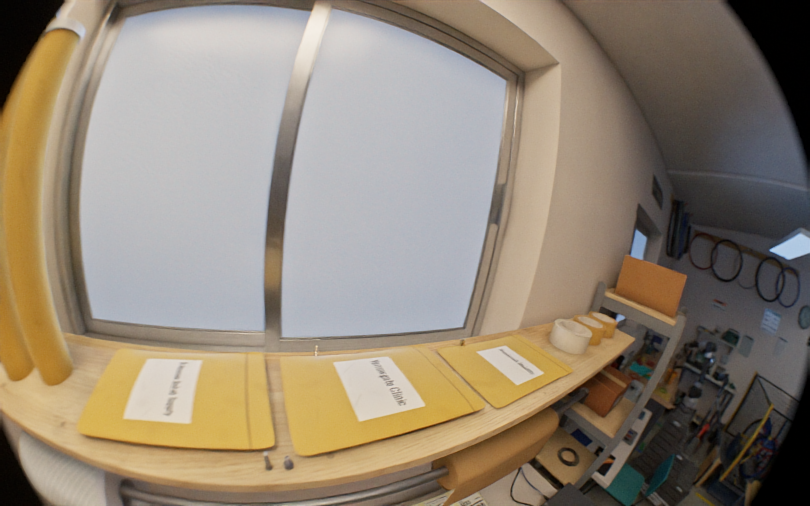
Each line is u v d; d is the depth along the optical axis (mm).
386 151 516
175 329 446
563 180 568
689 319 2071
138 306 394
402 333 664
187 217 411
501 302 710
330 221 513
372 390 295
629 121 710
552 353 495
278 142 418
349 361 350
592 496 1204
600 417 742
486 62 529
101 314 342
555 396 346
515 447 499
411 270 625
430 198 590
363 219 541
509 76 569
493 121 599
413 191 568
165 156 351
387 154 519
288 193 459
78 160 225
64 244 237
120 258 351
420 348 437
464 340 484
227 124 393
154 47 240
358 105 462
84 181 255
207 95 351
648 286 649
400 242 591
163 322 432
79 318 291
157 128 322
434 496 771
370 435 236
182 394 198
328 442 216
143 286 393
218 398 218
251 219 473
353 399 275
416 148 540
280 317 520
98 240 310
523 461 574
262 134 431
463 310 737
